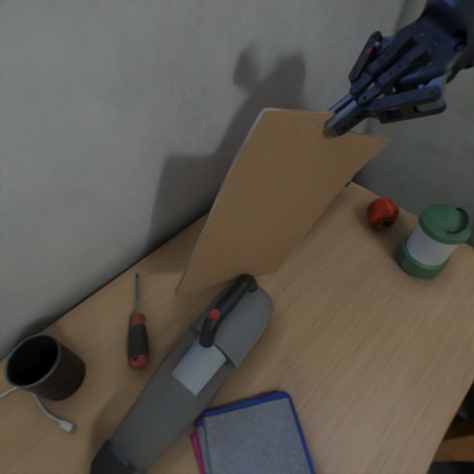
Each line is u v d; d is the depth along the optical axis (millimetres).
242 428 507
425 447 494
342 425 515
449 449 658
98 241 639
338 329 611
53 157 486
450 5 269
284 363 577
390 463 483
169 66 539
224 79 639
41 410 547
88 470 494
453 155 1132
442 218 585
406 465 482
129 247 710
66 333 629
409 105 291
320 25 756
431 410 523
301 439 496
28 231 523
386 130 1263
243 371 572
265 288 669
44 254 568
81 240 608
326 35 793
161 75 538
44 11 387
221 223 396
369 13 873
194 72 581
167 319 637
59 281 625
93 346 611
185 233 769
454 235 564
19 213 496
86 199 567
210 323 476
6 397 563
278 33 674
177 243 751
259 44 654
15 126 428
